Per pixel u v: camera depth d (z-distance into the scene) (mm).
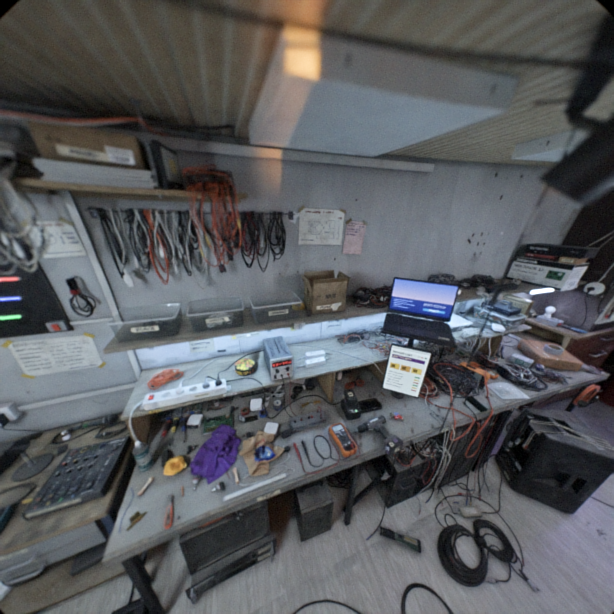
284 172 1239
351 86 492
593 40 484
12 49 556
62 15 447
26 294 1090
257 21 342
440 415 1518
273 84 534
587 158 483
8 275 1046
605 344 2385
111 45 516
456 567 1465
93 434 1355
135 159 840
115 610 1237
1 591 1219
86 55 558
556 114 846
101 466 1150
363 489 1661
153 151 853
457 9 401
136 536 958
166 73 597
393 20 424
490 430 1714
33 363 1225
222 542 1280
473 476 1950
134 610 1234
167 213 1092
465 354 2164
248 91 662
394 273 1775
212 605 1327
